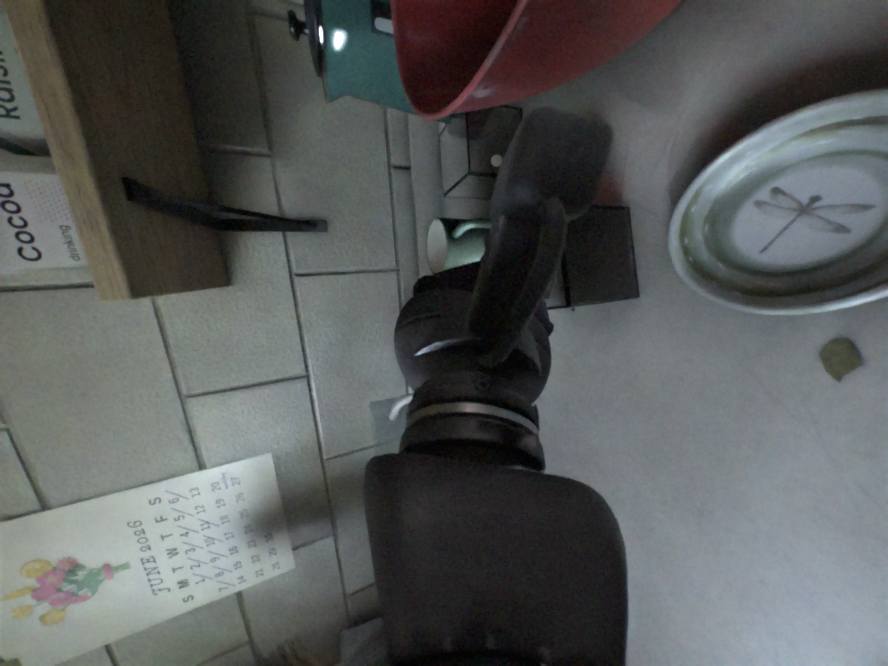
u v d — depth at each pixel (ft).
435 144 1.701
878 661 0.430
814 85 0.420
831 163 0.398
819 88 0.416
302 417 1.756
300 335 1.660
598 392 0.851
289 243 1.547
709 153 0.541
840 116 0.371
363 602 2.217
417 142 1.659
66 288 1.246
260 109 1.388
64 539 1.405
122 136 0.802
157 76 1.033
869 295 0.357
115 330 1.337
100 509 1.439
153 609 1.626
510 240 0.167
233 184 1.404
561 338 0.966
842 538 0.448
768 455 0.517
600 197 0.765
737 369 0.542
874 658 0.433
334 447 1.876
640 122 0.649
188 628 1.733
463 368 0.235
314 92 1.460
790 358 0.476
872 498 0.417
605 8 0.390
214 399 1.551
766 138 0.431
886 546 0.411
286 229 1.513
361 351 1.822
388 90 1.079
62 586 1.439
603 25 0.422
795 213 0.434
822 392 0.449
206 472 1.596
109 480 1.438
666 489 0.697
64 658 1.502
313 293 1.644
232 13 1.284
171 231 0.989
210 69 1.291
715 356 0.572
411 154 1.667
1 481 1.284
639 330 0.711
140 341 1.380
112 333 1.335
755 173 0.466
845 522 0.443
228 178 1.391
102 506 1.439
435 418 0.200
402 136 1.668
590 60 0.512
